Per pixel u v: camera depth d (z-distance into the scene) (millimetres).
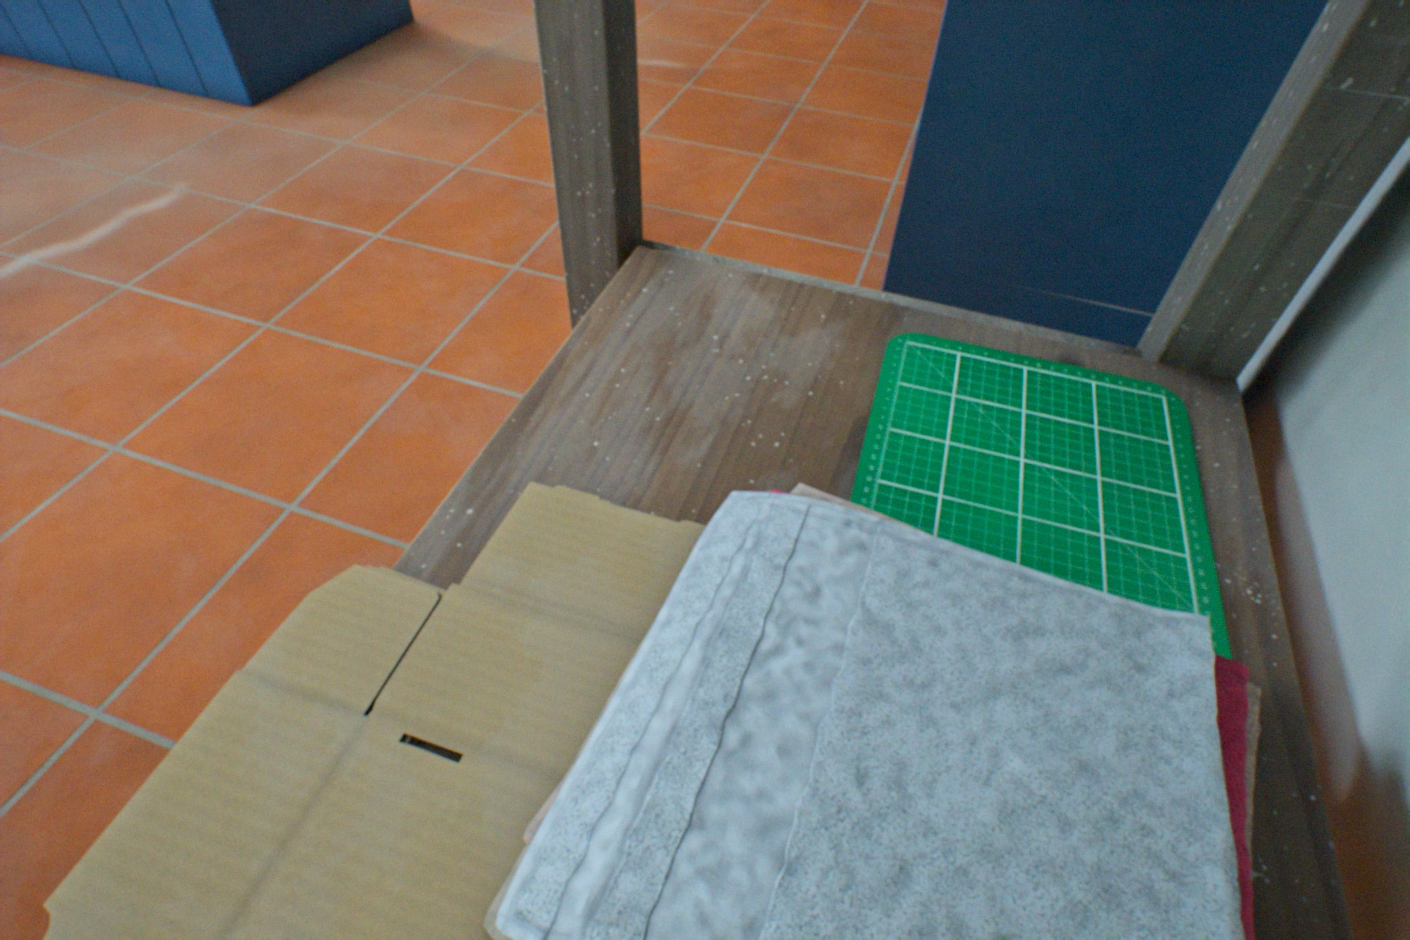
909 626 397
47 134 1444
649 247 732
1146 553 472
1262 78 617
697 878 307
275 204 1299
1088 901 306
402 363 1028
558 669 402
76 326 1061
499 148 1461
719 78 1725
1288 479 548
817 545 430
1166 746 355
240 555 809
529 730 379
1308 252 517
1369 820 391
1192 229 711
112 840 339
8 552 804
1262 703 410
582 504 478
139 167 1371
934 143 737
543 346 1061
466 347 1054
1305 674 471
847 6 2099
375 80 1665
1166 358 602
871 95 1686
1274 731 399
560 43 593
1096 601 410
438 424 951
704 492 500
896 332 621
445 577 449
